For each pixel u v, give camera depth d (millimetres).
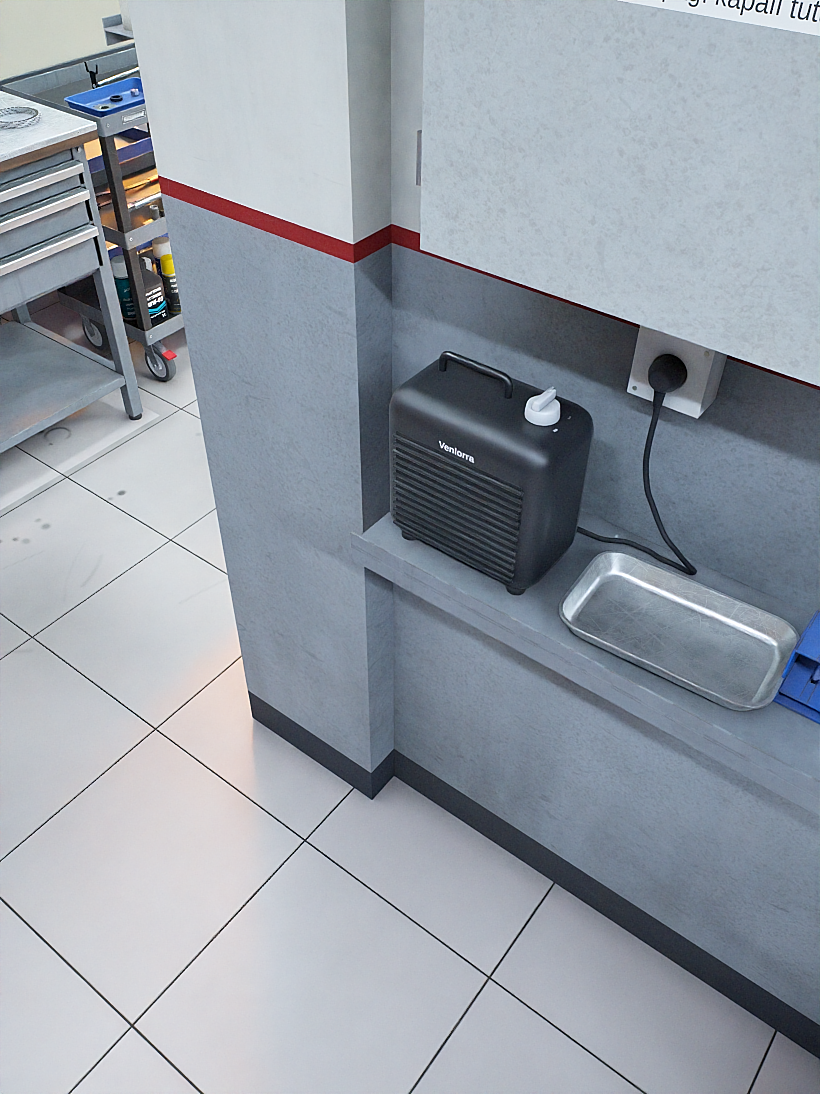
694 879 1532
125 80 2789
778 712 991
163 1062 1580
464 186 867
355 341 1216
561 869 1779
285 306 1264
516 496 1000
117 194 2657
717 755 974
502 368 1185
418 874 1835
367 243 1146
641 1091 1555
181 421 2958
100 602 2372
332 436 1357
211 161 1198
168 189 1281
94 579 2433
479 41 779
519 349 1152
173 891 1805
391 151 1107
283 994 1664
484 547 1076
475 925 1760
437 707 1736
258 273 1261
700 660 1027
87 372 2852
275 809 1938
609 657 1046
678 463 1098
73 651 2251
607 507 1204
